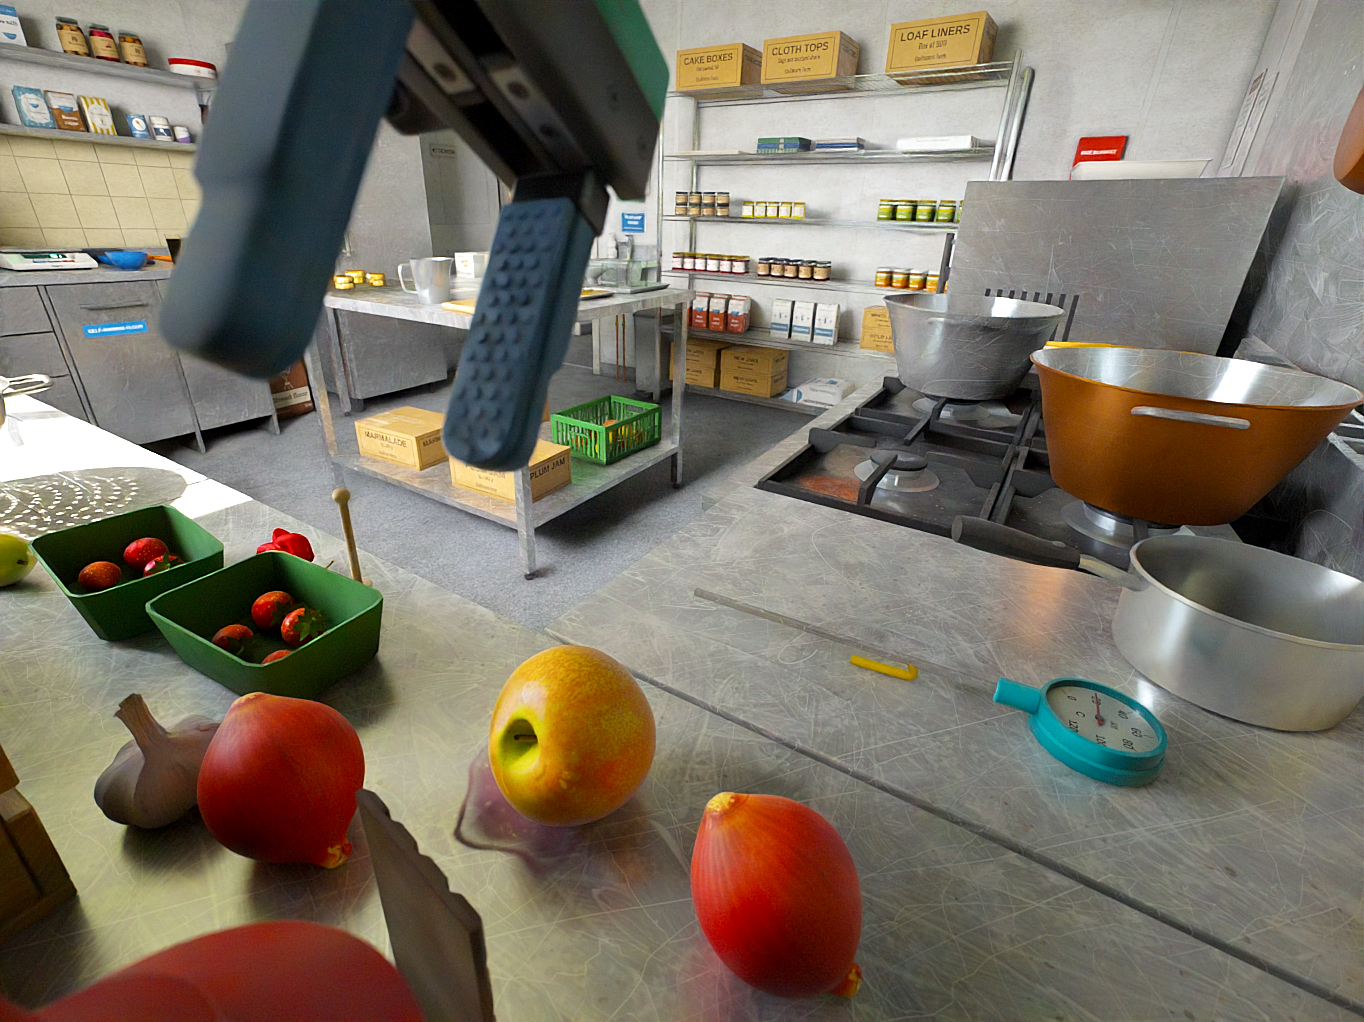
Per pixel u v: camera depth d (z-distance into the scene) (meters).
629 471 2.584
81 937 0.287
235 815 0.287
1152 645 0.451
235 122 0.083
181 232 3.459
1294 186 1.495
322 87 0.082
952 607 0.540
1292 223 1.421
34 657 0.457
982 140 3.151
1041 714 0.401
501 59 0.114
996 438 1.053
